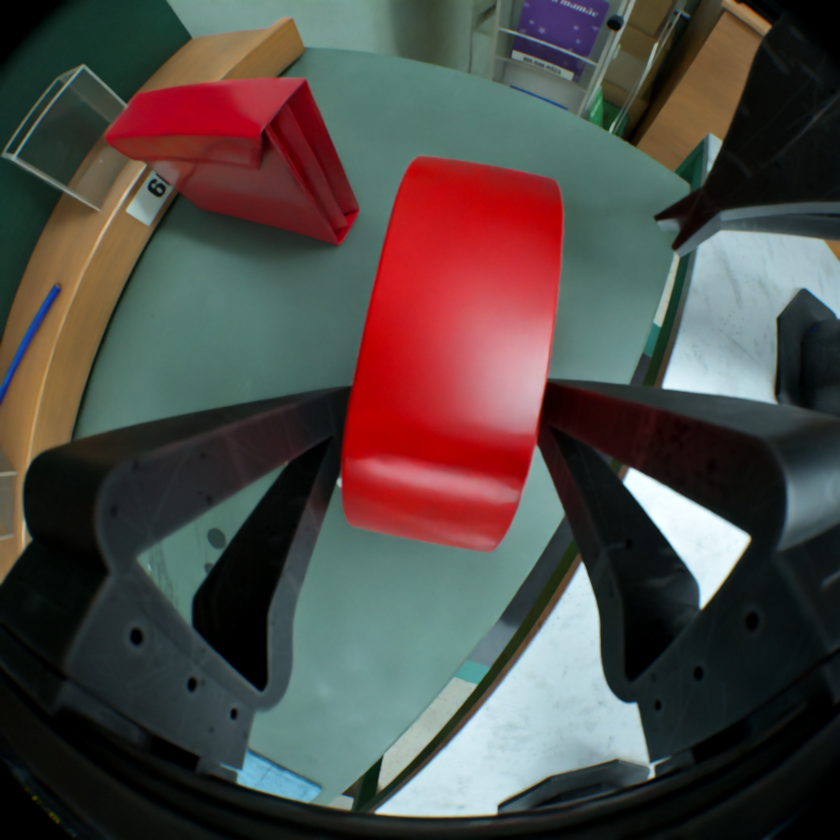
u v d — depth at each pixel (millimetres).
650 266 176
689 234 61
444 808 269
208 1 143
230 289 189
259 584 56
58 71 72
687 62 425
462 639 179
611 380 177
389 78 187
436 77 185
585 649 266
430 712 1047
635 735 259
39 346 163
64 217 165
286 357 186
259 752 185
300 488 72
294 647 184
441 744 282
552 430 79
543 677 268
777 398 255
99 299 172
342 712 182
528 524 178
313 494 72
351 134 187
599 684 264
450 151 183
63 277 162
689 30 433
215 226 191
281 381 186
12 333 167
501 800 265
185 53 163
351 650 182
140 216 169
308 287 186
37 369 163
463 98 183
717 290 263
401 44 455
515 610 725
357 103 187
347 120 187
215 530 187
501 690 269
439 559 181
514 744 267
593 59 313
